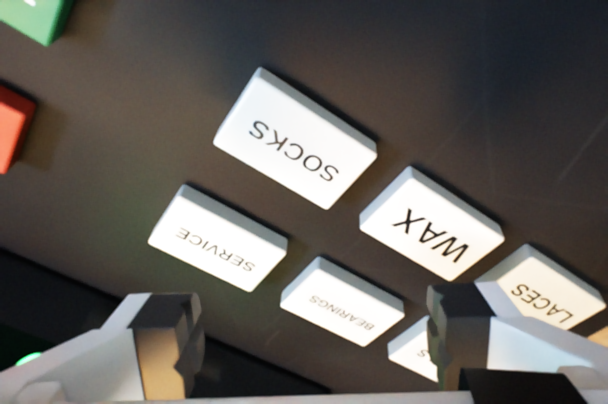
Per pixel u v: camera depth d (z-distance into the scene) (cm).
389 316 18.8
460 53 13.0
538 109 13.9
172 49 13.3
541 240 17.0
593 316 19.4
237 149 14.3
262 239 16.6
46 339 18.0
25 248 18.4
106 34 13.1
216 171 15.8
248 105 13.4
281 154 14.3
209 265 17.5
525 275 17.0
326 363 22.3
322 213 16.7
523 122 14.1
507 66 13.1
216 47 13.2
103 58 13.5
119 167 15.8
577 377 7.0
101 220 17.4
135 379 9.3
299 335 21.1
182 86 13.9
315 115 13.5
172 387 9.6
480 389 5.5
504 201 16.0
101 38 13.1
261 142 14.1
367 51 13.0
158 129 14.9
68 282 19.4
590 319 19.5
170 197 16.5
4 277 18.2
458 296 9.8
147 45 13.2
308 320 20.4
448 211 15.4
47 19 12.1
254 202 16.5
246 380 21.6
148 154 15.5
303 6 12.4
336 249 17.7
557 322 18.6
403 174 15.2
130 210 17.0
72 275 19.3
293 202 16.4
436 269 17.1
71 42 13.3
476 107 13.9
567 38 12.6
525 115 14.0
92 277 19.3
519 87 13.5
